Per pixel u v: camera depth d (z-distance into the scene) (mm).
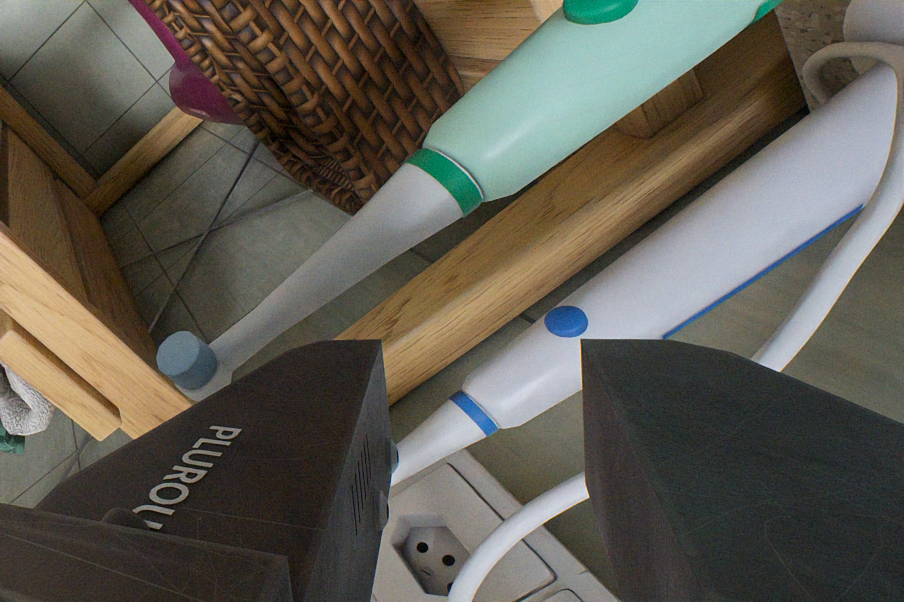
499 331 305
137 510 70
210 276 546
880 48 156
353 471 75
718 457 57
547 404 188
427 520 236
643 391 71
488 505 219
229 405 92
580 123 109
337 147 312
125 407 321
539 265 286
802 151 164
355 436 77
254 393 95
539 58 111
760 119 260
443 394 305
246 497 68
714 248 169
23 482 549
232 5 282
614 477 71
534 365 188
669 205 280
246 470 73
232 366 137
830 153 160
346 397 86
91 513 72
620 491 68
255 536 61
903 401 182
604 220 278
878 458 52
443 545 230
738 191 171
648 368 76
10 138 753
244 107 441
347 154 314
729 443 58
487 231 306
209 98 576
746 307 231
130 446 87
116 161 877
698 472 55
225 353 136
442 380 311
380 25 304
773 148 172
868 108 158
